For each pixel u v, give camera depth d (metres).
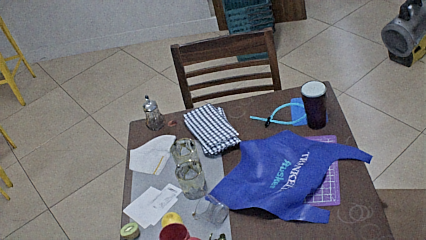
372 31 3.399
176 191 1.530
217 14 3.746
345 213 1.323
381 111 2.723
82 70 3.836
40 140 3.215
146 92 3.382
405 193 1.670
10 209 2.731
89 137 3.121
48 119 3.395
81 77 3.752
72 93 3.595
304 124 1.650
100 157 2.939
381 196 1.690
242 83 3.223
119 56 3.875
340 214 1.325
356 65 3.116
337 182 1.416
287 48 3.442
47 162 3.011
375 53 3.178
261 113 1.748
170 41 3.880
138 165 1.658
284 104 1.739
